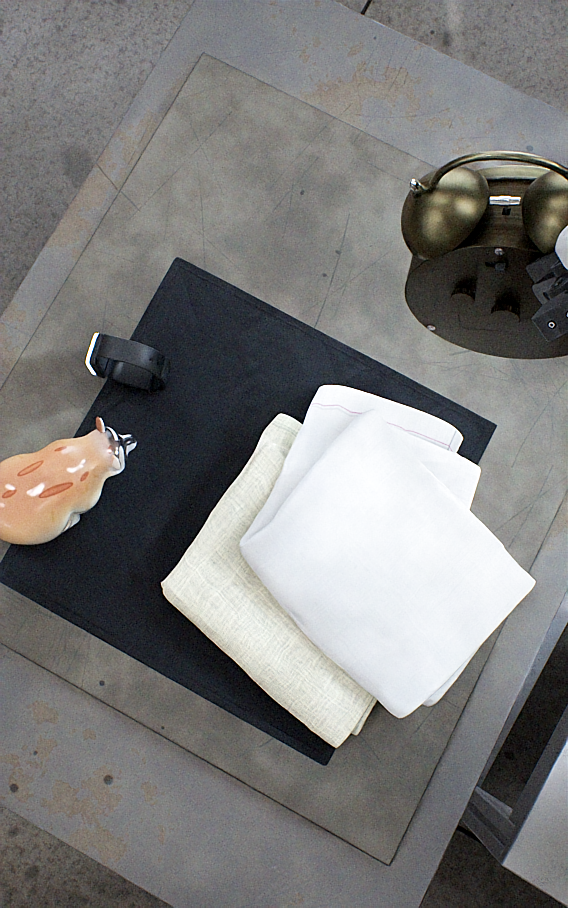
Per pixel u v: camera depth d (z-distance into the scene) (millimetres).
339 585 739
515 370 818
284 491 762
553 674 1373
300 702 745
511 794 1341
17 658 780
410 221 439
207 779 762
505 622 785
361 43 887
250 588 760
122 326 826
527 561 787
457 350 822
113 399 813
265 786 753
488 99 876
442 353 821
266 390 814
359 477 764
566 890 884
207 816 757
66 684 776
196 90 869
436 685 741
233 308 828
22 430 809
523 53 1562
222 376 817
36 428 809
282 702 750
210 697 766
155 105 875
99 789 761
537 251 423
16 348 831
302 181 852
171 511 794
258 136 860
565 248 346
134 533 791
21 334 833
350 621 738
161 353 747
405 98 876
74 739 768
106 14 1577
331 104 875
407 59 884
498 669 778
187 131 861
